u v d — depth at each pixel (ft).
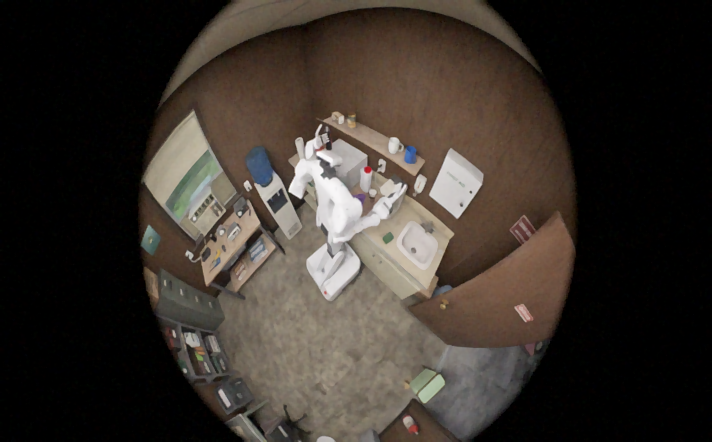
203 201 3.415
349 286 6.535
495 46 0.869
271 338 5.041
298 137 6.132
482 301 2.186
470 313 2.675
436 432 1.415
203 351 2.554
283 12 1.283
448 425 2.421
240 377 3.491
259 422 2.328
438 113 2.690
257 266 6.071
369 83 3.409
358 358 4.942
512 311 1.522
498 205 2.577
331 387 4.197
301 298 6.153
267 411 2.913
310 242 7.558
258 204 6.075
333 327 5.602
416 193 4.606
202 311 3.552
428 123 3.024
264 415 2.711
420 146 3.568
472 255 3.979
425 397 2.842
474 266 4.099
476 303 2.365
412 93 2.831
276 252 7.194
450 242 4.526
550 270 0.704
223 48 1.417
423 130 3.234
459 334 3.587
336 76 3.922
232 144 3.780
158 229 1.737
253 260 5.917
